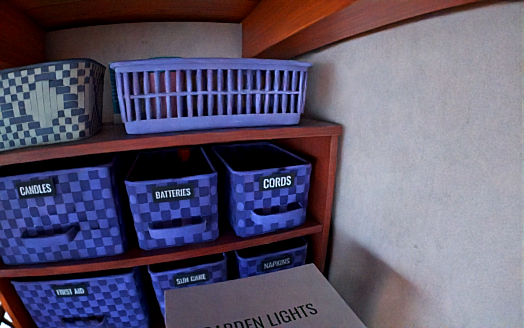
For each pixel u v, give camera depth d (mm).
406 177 391
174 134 404
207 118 440
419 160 364
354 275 537
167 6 517
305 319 320
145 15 552
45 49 496
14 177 329
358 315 527
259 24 552
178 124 426
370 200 477
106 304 456
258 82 447
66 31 505
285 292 372
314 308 339
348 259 555
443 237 330
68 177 372
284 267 586
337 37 436
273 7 476
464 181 294
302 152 629
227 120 453
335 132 506
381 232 454
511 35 201
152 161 649
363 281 509
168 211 460
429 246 354
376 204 462
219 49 665
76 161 570
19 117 319
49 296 405
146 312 509
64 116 354
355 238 528
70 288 412
